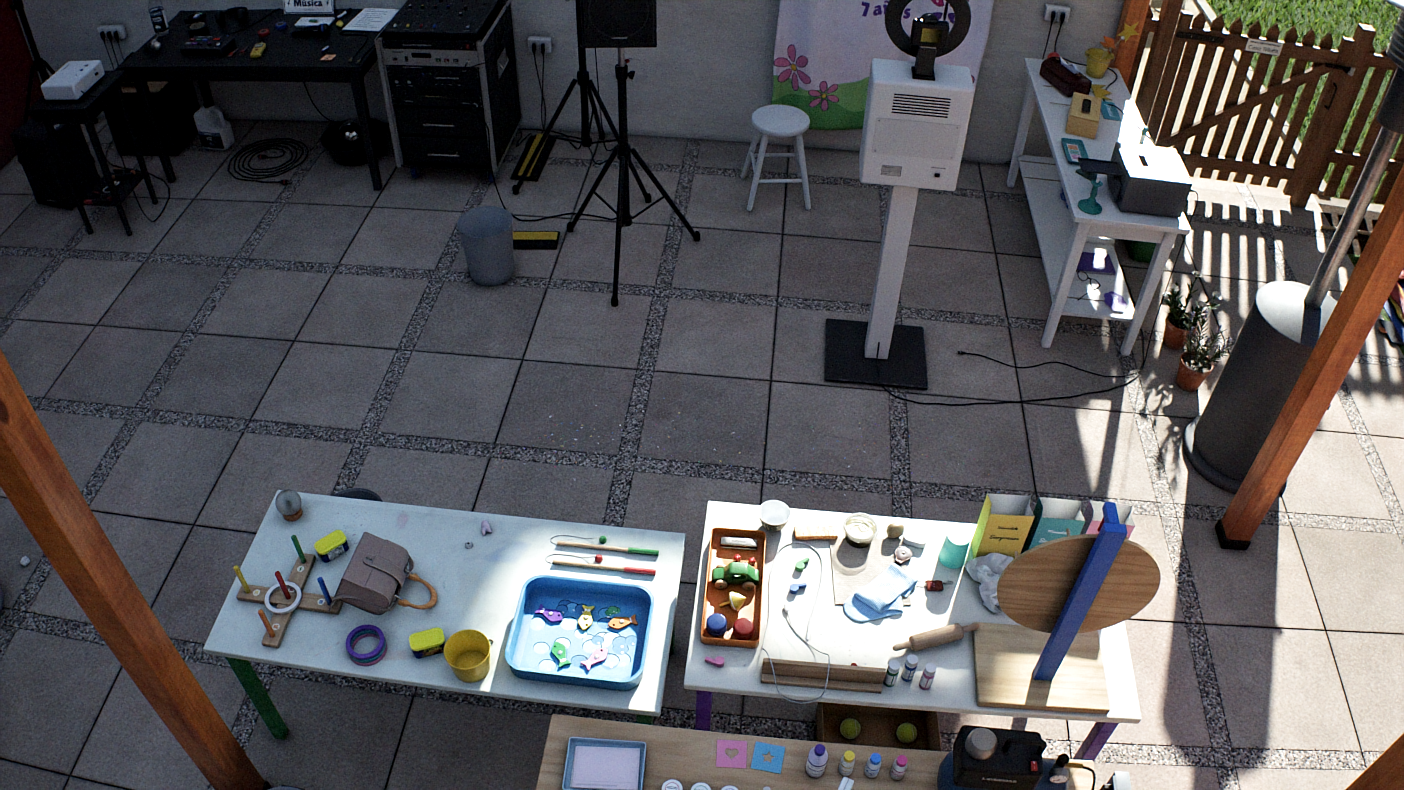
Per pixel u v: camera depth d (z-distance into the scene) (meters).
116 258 5.010
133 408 4.233
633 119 5.782
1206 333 4.687
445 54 4.891
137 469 3.982
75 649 3.366
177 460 4.022
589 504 3.906
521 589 2.857
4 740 3.092
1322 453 4.132
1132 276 4.989
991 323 4.702
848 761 2.278
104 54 5.761
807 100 5.438
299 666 2.731
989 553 2.789
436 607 2.877
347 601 2.770
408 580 2.940
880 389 4.375
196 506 3.854
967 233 5.210
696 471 4.034
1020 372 4.466
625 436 4.162
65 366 4.420
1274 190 5.643
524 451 4.096
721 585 2.728
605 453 4.093
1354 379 4.476
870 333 4.382
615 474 4.017
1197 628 3.513
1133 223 4.027
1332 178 5.435
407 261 4.976
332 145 5.681
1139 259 5.065
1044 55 5.215
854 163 5.666
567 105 5.761
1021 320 4.722
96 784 3.010
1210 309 4.818
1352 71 4.873
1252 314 3.651
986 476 4.030
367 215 5.271
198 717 2.590
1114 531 2.106
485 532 3.059
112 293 4.800
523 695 2.685
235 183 5.497
